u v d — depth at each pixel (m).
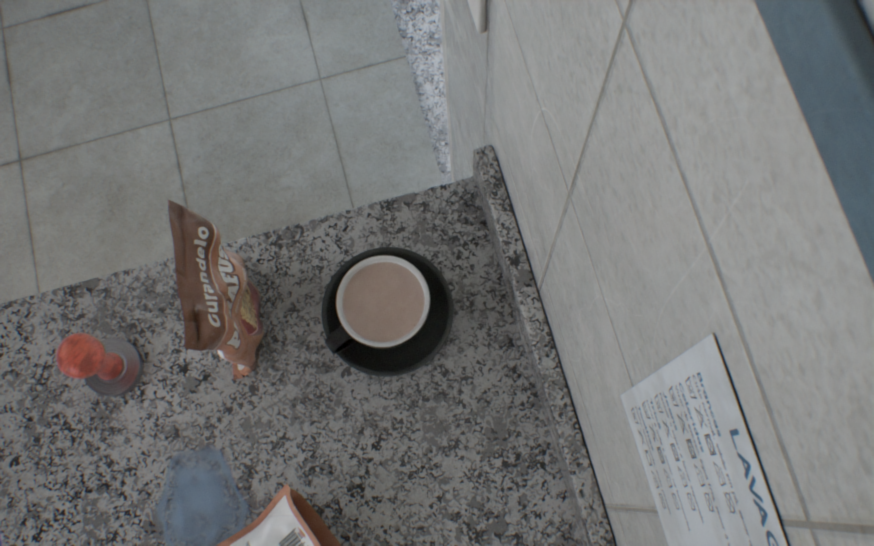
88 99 1.907
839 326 0.226
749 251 0.273
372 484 0.801
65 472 0.819
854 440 0.235
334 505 0.798
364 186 1.818
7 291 1.800
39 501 0.813
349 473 0.805
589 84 0.411
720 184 0.282
